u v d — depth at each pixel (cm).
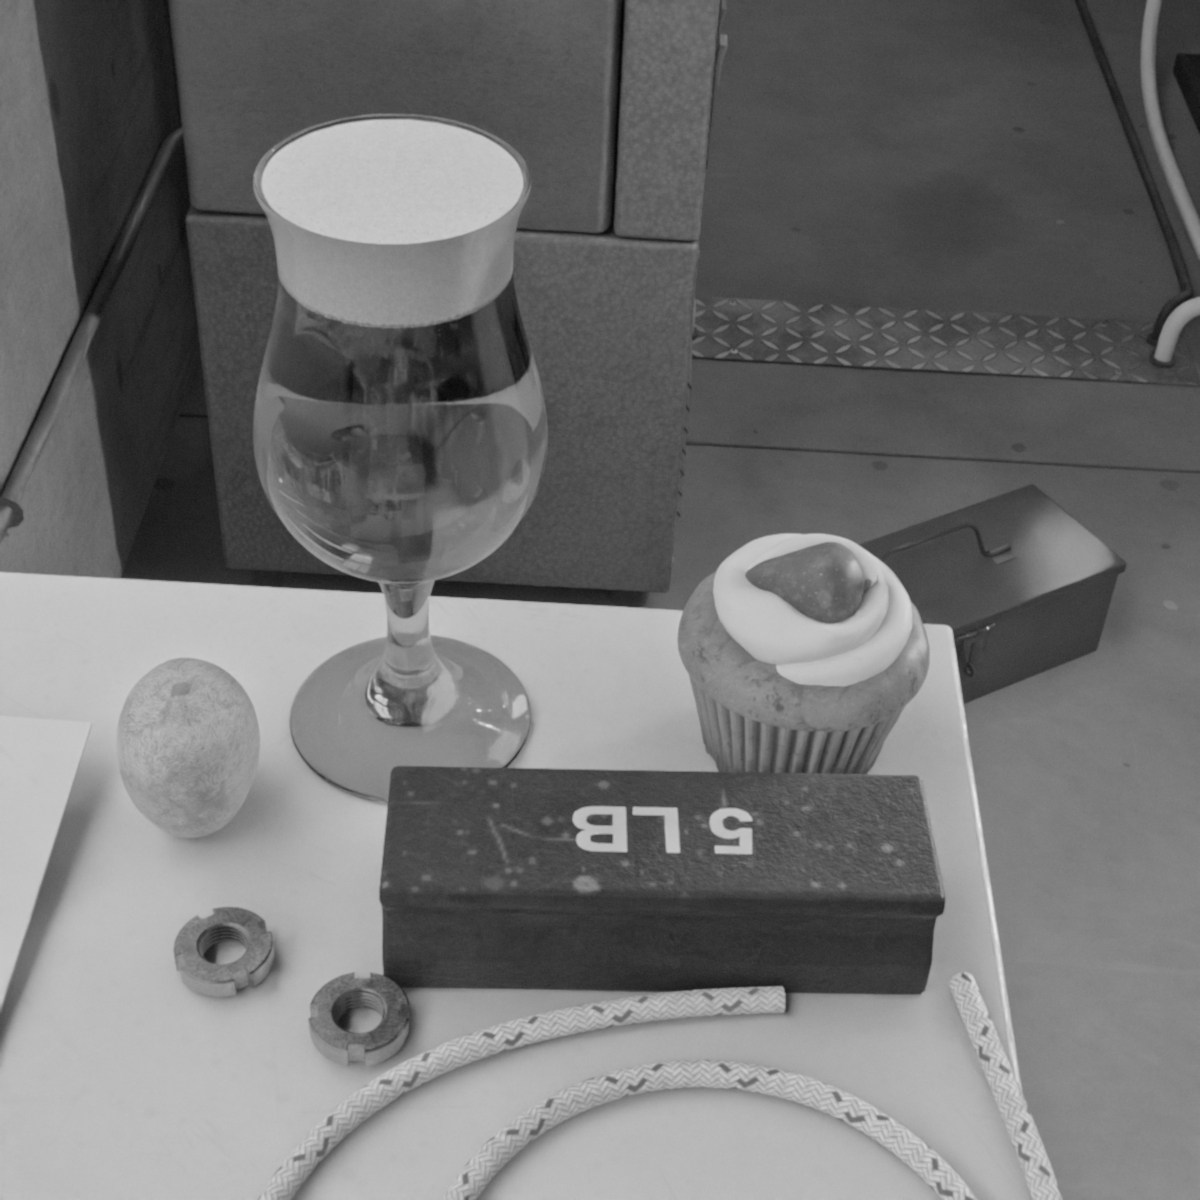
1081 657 194.1
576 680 62.2
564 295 170.3
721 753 58.6
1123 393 230.9
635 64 155.8
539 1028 50.9
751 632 55.0
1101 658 194.1
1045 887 170.4
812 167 271.3
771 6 312.8
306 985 52.5
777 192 265.3
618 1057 51.1
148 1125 48.9
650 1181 48.3
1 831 54.8
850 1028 52.1
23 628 63.0
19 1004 51.6
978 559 186.7
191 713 53.5
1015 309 244.5
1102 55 300.0
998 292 247.5
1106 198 267.9
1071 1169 148.5
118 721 54.4
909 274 250.0
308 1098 49.7
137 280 197.3
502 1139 48.2
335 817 57.2
